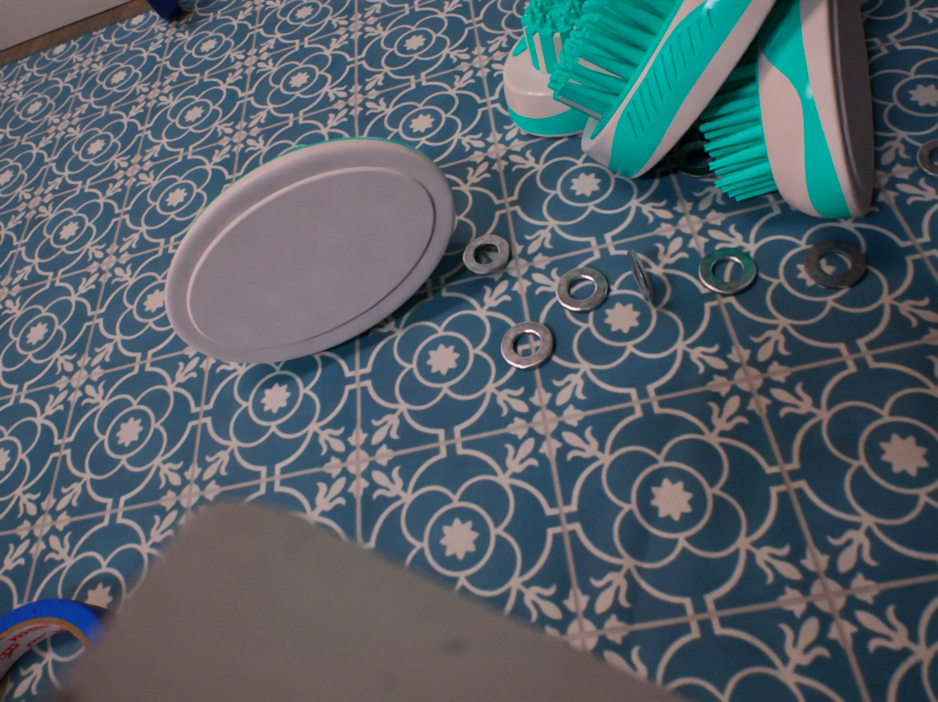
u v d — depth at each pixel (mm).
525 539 253
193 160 439
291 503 287
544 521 254
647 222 314
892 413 240
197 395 333
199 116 465
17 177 492
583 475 259
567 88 275
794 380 256
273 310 295
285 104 444
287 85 455
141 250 405
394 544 265
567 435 270
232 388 329
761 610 219
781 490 237
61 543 309
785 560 225
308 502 285
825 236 284
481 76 403
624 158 294
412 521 268
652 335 282
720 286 282
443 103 399
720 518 238
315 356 326
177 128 465
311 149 263
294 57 471
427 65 424
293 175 263
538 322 301
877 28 338
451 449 280
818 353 259
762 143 264
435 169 274
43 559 307
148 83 510
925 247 269
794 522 230
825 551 223
